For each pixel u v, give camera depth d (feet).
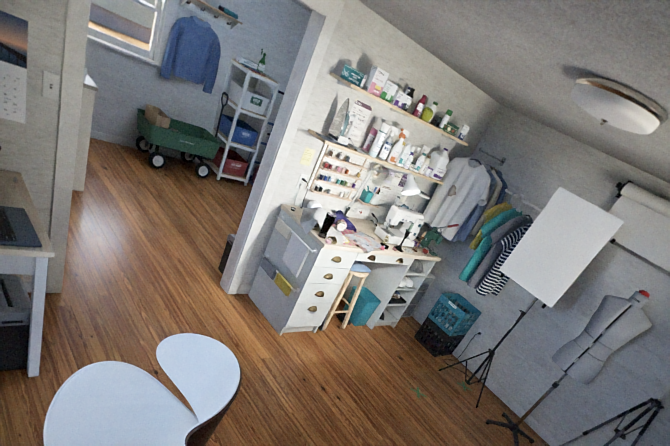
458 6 5.105
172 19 15.191
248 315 11.265
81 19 6.273
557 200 9.812
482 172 12.163
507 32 5.072
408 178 10.419
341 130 9.556
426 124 10.650
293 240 10.181
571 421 12.266
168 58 15.640
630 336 9.828
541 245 10.138
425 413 11.218
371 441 9.429
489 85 10.235
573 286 11.961
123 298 9.611
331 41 8.673
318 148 10.230
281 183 10.293
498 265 11.741
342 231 10.884
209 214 15.313
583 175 11.578
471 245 12.456
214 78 17.105
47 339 7.776
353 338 12.714
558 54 4.851
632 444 10.143
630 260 10.966
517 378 13.297
